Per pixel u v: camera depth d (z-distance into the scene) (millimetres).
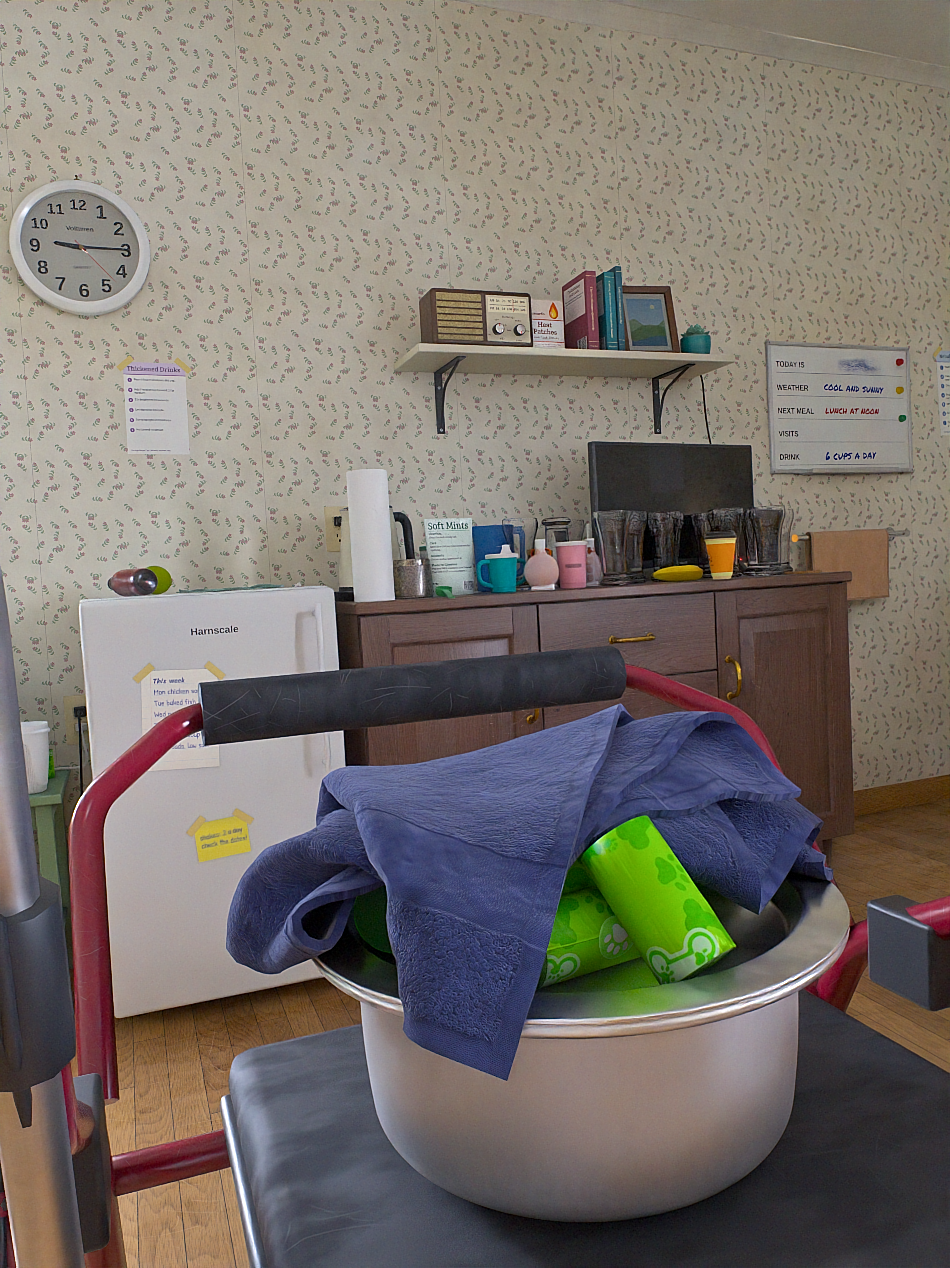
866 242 2969
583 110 2601
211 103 2249
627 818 397
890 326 3016
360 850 388
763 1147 382
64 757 2186
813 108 2879
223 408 2286
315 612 1843
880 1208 370
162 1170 507
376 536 1998
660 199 2697
